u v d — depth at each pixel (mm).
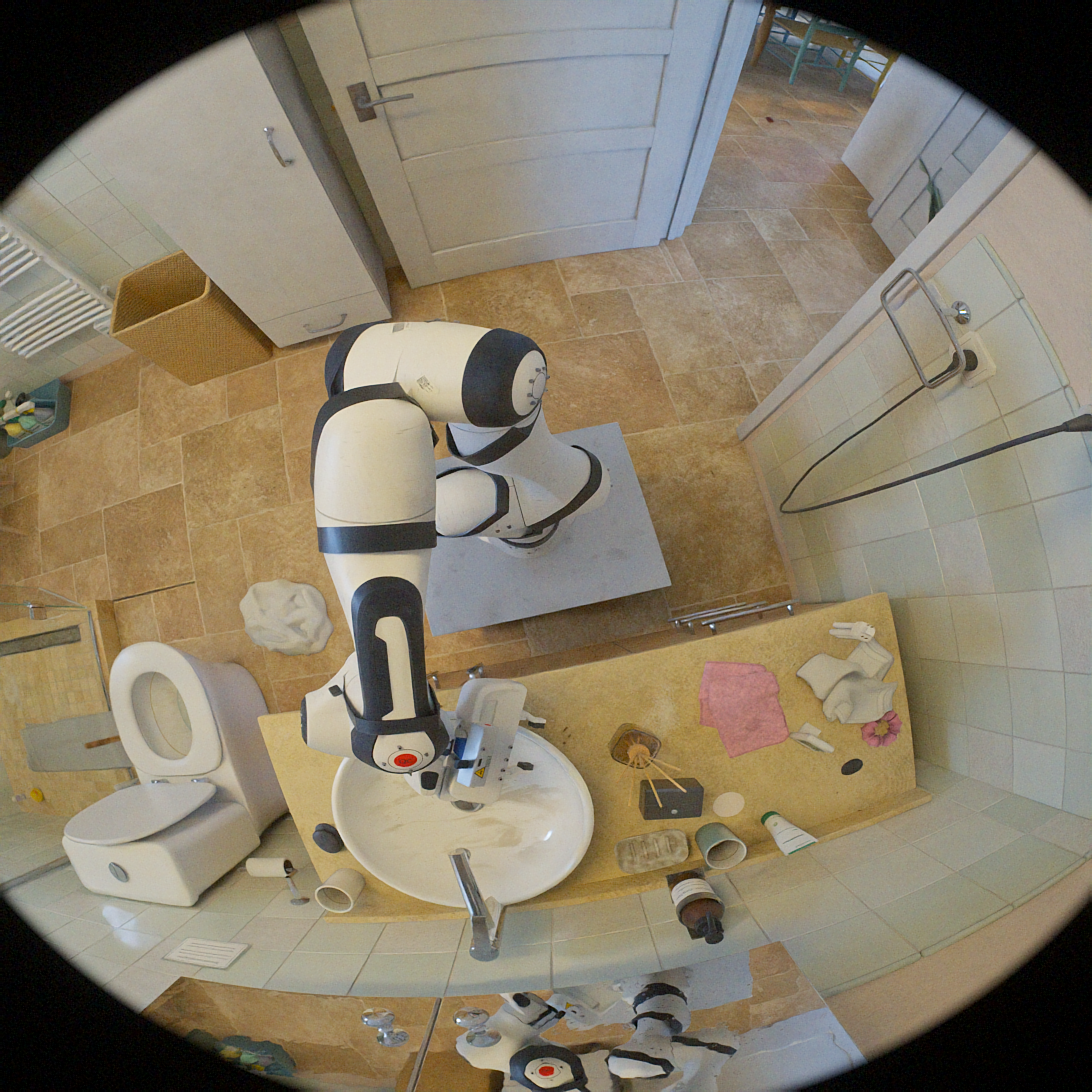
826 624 982
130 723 1315
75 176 864
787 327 1903
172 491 1846
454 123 1114
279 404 1881
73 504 1848
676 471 1836
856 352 1033
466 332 493
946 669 981
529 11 720
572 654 1464
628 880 901
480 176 1378
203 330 1551
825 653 976
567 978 617
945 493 892
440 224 1585
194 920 825
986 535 800
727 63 966
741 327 1902
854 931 556
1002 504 741
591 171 1442
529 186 1475
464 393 488
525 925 811
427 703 552
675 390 1871
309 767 957
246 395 1887
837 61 2223
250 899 966
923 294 754
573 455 793
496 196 1497
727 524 1814
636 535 1178
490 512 801
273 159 904
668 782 922
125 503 1844
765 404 1563
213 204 984
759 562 1799
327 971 664
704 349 1891
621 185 1538
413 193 1389
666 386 1874
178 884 883
